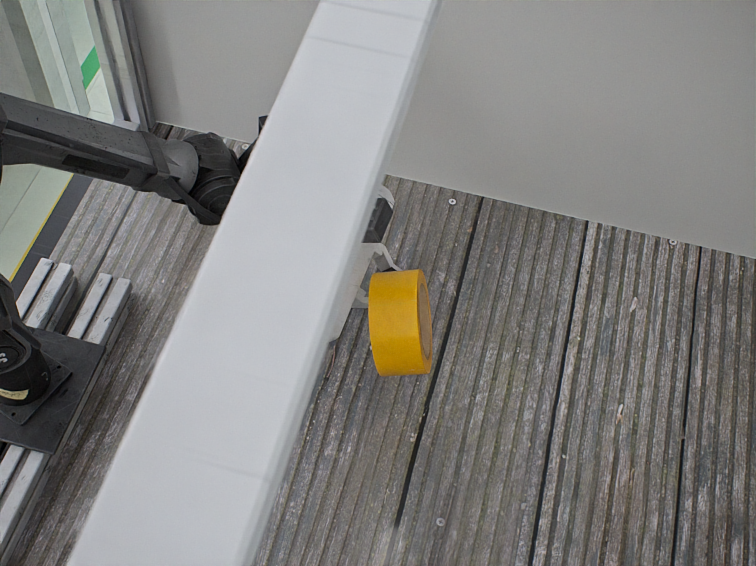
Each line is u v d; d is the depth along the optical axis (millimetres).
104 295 1128
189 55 1204
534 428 1089
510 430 1086
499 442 1078
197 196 878
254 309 239
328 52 291
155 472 214
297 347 233
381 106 279
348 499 1034
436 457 1065
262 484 214
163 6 1147
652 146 1122
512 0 1007
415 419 1090
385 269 1046
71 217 1236
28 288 1122
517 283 1199
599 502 1042
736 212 1174
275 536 1009
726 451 1081
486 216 1256
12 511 972
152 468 215
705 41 985
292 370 230
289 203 258
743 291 1204
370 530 1016
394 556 1001
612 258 1226
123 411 1083
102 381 1103
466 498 1039
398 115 282
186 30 1170
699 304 1191
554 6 999
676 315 1181
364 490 1040
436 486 1046
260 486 213
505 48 1061
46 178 2315
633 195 1198
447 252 1222
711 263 1227
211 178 874
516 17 1023
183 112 1298
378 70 287
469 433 1082
